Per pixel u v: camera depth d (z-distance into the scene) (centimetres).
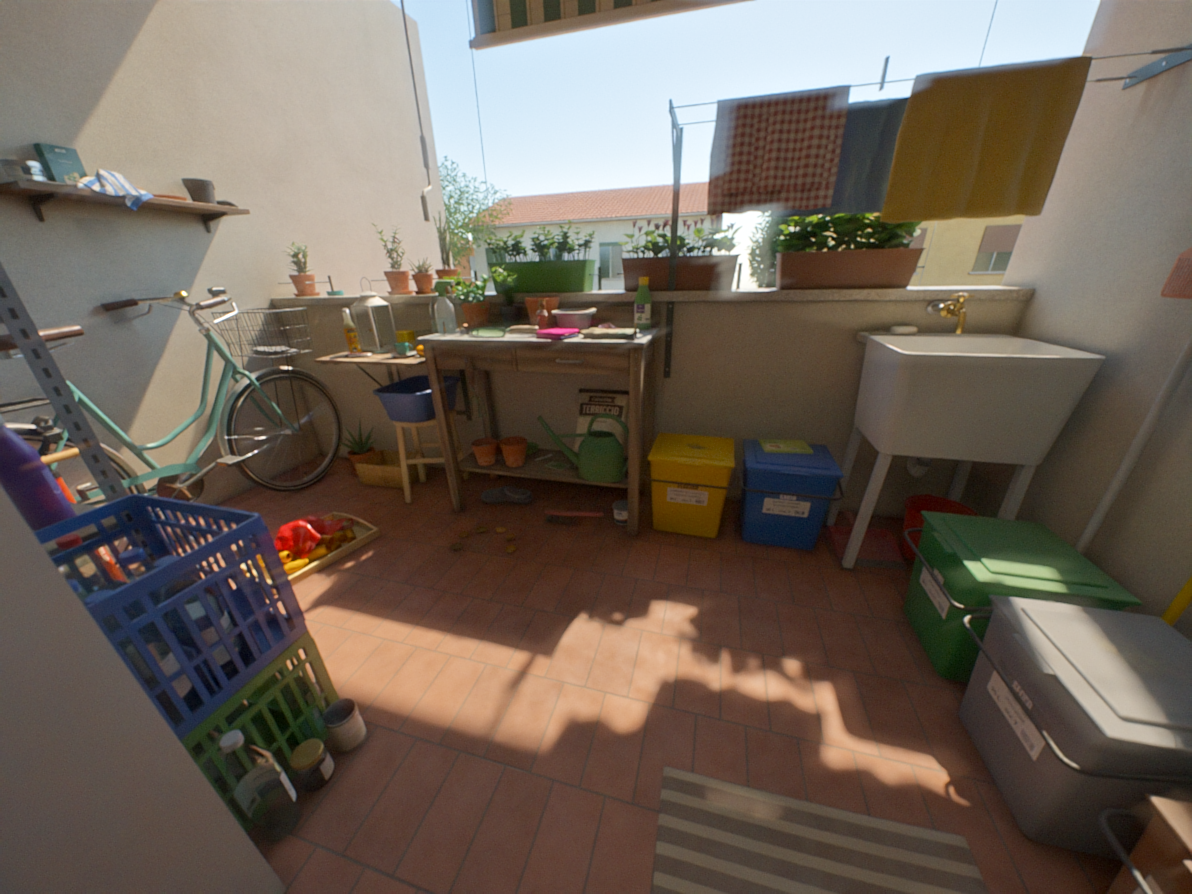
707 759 100.3
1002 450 129.6
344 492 231.8
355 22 273.9
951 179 120.2
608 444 178.6
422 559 174.8
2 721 44.1
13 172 140.7
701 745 103.4
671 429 208.0
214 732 97.3
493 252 201.1
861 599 147.6
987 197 120.0
